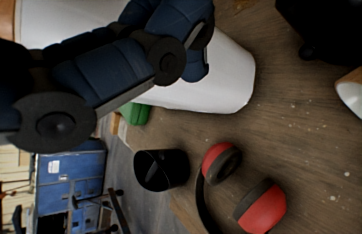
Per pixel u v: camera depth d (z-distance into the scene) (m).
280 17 0.248
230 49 0.219
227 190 0.301
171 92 0.184
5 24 0.083
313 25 0.155
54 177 3.412
